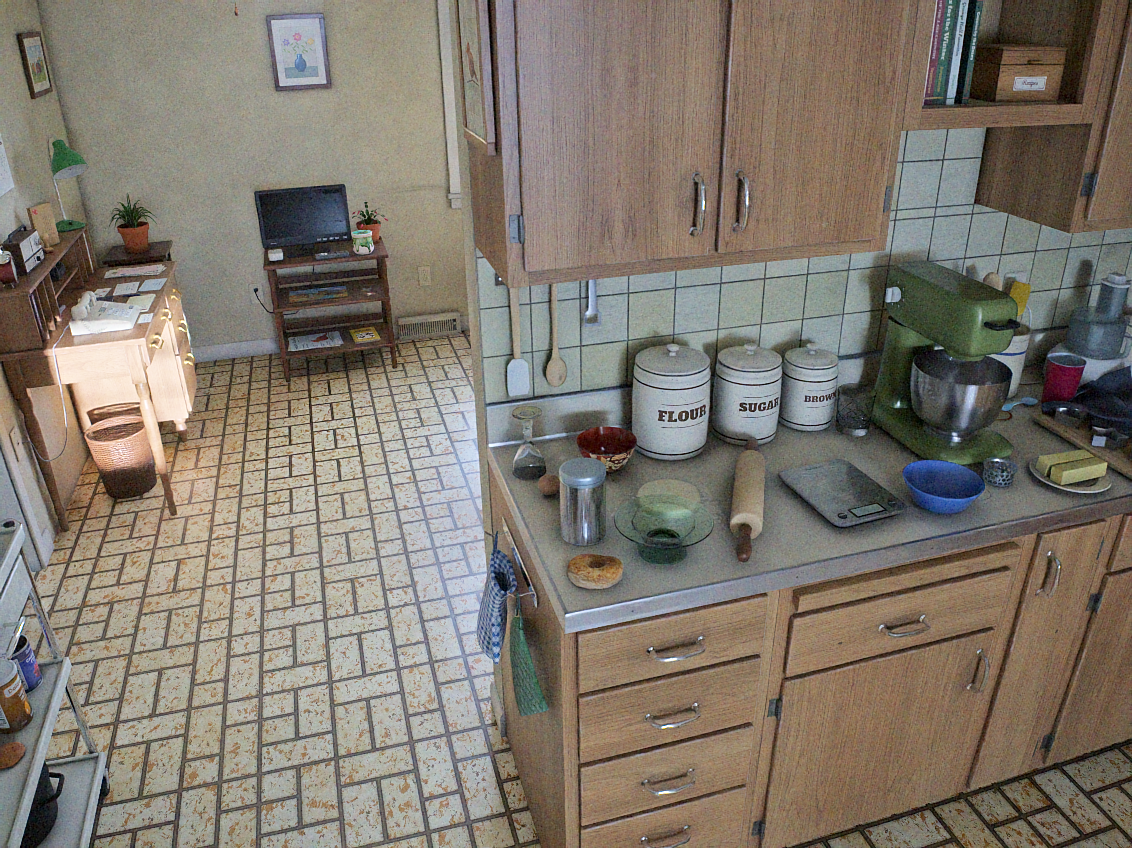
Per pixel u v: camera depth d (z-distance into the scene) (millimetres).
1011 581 1787
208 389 4552
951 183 2027
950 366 1969
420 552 3197
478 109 1487
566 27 1346
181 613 2894
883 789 1950
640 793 1717
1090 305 2313
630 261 1547
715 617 1565
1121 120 1710
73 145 4261
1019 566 1774
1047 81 1703
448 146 4768
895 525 1658
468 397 4401
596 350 1954
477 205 1696
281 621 2853
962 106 1634
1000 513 1687
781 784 1833
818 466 1819
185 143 4406
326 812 2174
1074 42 1704
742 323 2030
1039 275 2219
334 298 4533
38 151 3736
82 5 4017
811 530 1650
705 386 1853
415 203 4866
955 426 1833
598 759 1660
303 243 4479
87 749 2162
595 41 1368
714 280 1962
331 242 4691
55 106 4081
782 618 1638
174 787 2244
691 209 1536
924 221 2051
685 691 1626
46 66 3940
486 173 1567
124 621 2857
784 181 1562
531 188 1441
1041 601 1820
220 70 4308
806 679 1709
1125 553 1836
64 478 3526
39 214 3388
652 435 1882
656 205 1514
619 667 1552
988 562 1703
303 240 4472
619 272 1567
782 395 2019
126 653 2715
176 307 3935
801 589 1613
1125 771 2220
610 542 1628
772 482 1812
